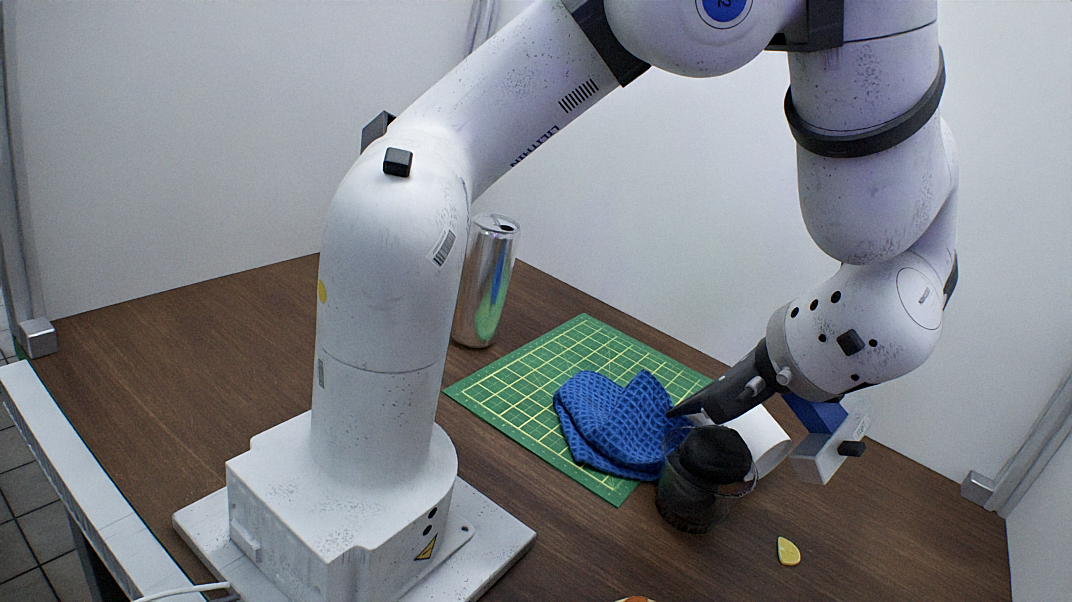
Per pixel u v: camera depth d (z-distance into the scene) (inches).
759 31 10.55
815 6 10.46
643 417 23.81
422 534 15.24
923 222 12.56
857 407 17.97
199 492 17.62
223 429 20.21
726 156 30.21
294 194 30.56
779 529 22.19
